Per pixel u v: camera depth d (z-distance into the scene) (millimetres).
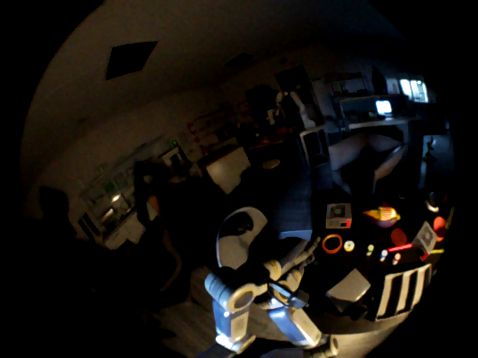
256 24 1134
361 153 1079
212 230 2082
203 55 1679
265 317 706
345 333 103
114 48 474
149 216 1871
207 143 3725
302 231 848
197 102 3510
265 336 532
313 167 2100
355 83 2056
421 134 526
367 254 297
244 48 1949
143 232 1741
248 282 168
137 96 1837
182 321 797
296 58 2552
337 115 2790
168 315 871
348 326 121
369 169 908
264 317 709
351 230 439
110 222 1452
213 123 3588
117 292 578
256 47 2021
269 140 2233
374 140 925
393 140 673
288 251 255
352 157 1123
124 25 303
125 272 819
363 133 1092
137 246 1608
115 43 435
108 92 1071
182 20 667
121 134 1993
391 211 295
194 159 3373
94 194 1519
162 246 998
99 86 808
